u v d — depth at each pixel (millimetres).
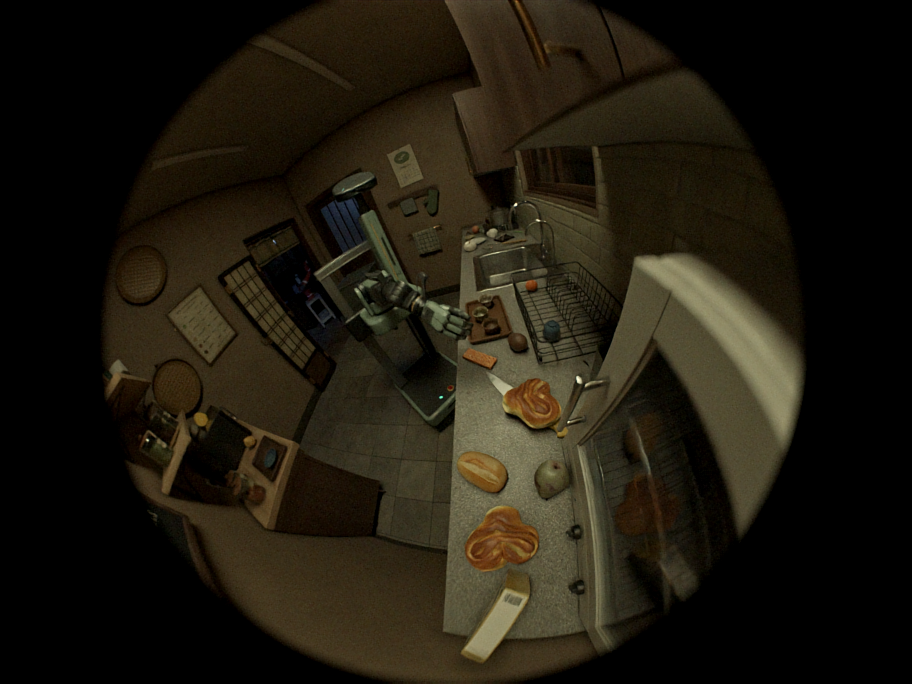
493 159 1119
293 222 1913
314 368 2024
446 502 971
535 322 702
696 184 113
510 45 80
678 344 67
